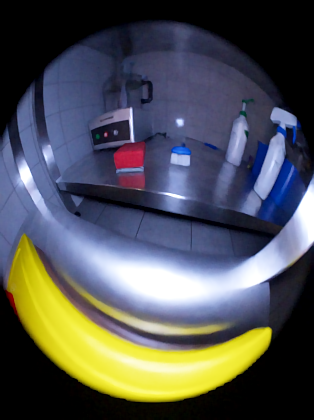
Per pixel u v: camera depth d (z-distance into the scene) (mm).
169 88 362
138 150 169
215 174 207
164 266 83
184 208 158
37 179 155
